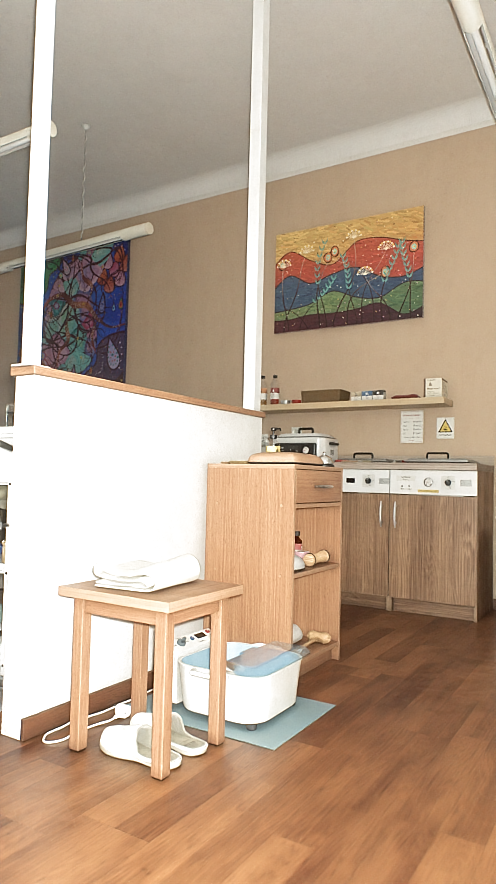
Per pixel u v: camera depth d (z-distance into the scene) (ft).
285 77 12.463
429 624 10.986
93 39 11.509
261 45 9.703
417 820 4.580
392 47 11.525
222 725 5.814
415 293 13.600
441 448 13.246
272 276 15.608
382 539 12.155
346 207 14.670
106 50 11.799
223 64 12.118
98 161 15.983
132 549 7.089
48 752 5.552
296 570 7.776
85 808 4.633
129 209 18.199
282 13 10.752
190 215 17.046
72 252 14.395
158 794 4.865
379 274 14.047
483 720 6.561
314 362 14.886
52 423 6.121
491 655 9.079
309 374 14.937
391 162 14.156
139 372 17.690
